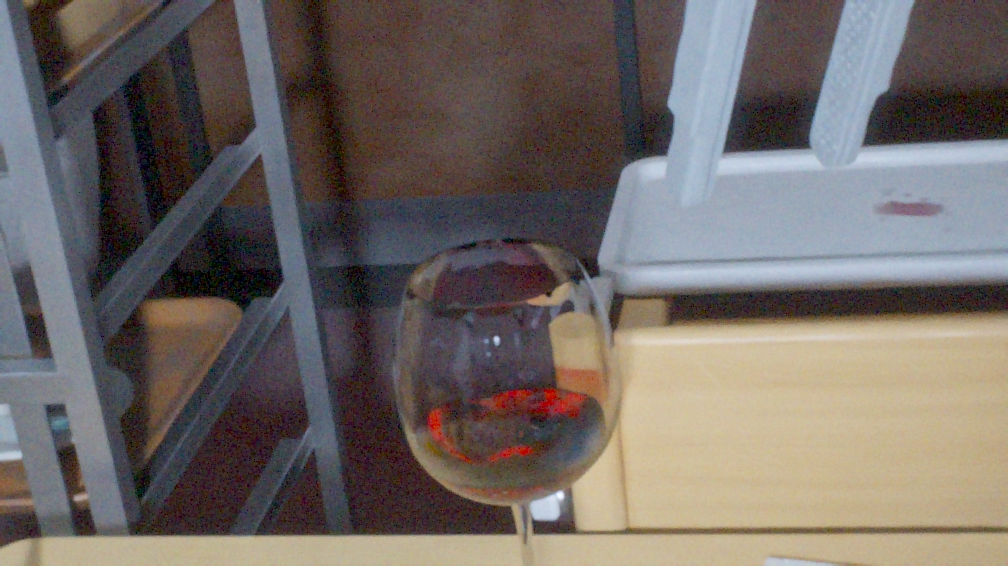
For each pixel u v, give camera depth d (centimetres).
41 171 102.3
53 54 122.7
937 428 96.6
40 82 102.1
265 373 292.7
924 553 94.4
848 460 98.4
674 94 59.6
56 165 103.8
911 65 273.3
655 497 101.5
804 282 125.3
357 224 301.1
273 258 306.7
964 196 135.9
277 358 297.5
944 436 96.8
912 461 97.7
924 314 125.7
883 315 126.3
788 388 97.1
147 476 127.3
